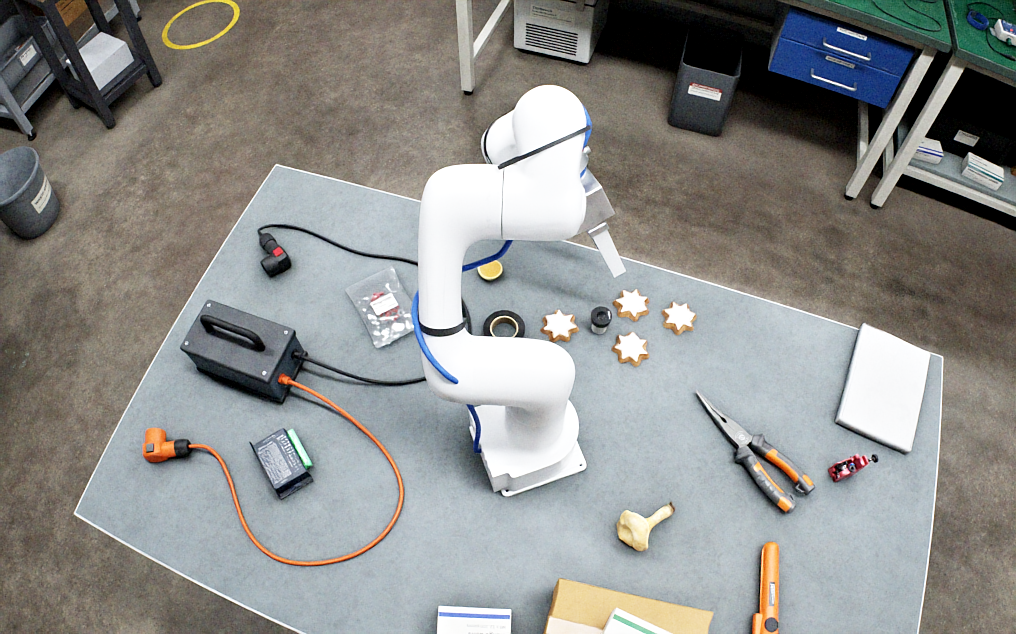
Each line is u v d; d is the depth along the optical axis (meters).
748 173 2.327
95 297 2.060
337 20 2.744
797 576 0.928
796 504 0.953
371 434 1.027
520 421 0.860
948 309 2.066
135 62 2.435
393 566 0.937
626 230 2.195
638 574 0.934
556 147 0.695
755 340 1.119
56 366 1.932
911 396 1.046
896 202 2.285
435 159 2.337
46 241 2.178
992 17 1.690
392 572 0.933
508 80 2.540
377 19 2.740
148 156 2.368
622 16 2.758
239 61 2.625
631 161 2.341
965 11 1.696
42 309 2.036
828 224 2.225
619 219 2.216
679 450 1.026
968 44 1.609
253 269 1.180
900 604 0.899
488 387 0.783
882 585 0.915
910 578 0.918
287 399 1.060
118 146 2.401
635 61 2.608
